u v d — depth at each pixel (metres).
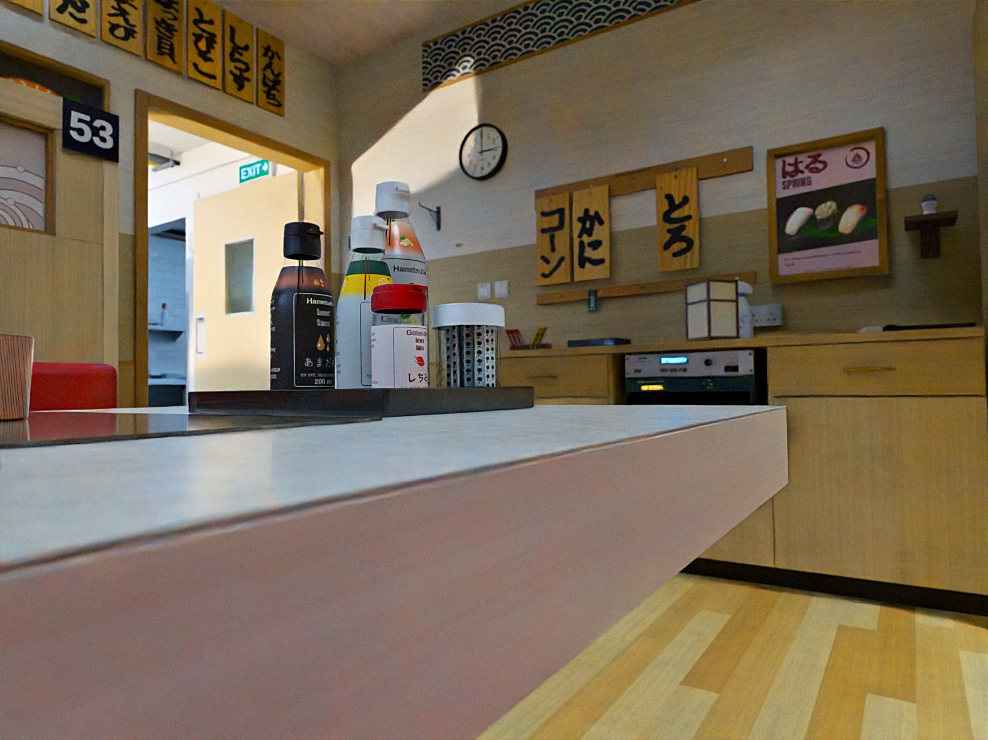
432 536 0.144
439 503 0.147
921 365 2.008
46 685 0.080
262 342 4.275
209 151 4.932
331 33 3.782
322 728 0.116
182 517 0.099
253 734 0.104
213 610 0.099
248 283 4.643
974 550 1.928
